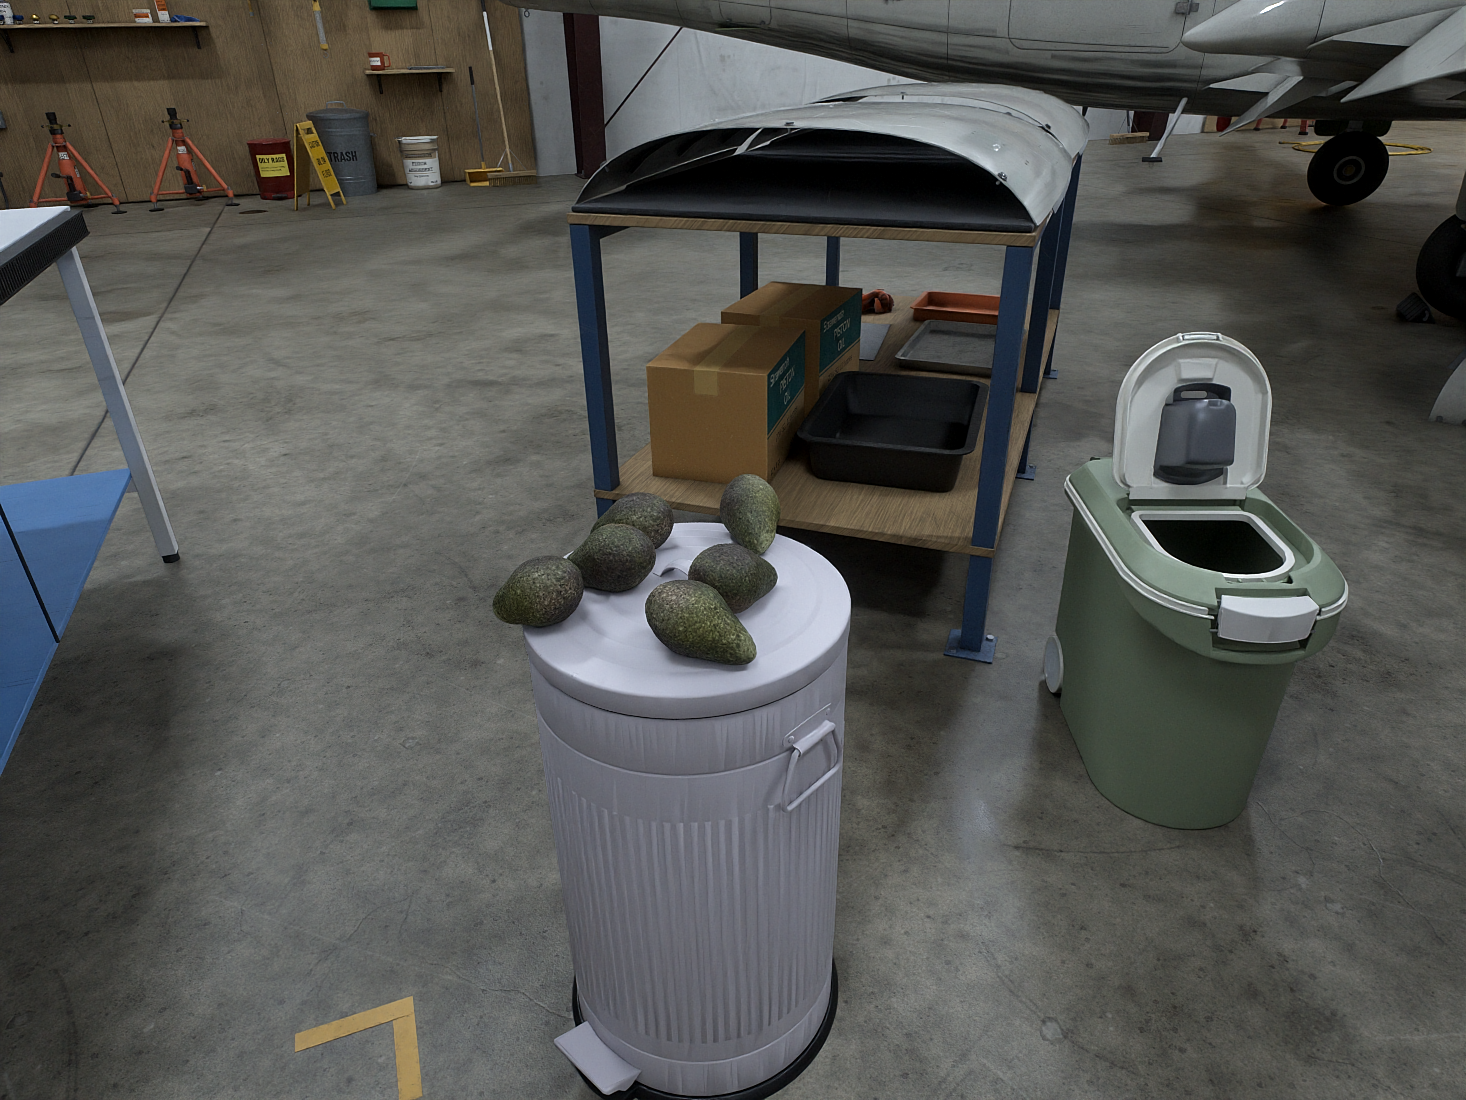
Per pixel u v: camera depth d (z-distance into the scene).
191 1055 1.100
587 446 2.727
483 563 2.125
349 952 1.220
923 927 1.239
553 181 7.885
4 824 1.434
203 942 1.238
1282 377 3.153
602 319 1.765
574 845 0.916
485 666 1.774
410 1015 1.139
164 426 2.933
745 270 2.508
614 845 0.872
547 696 0.845
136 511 2.397
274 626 1.910
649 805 0.831
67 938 1.248
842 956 1.202
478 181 7.933
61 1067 1.089
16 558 1.703
